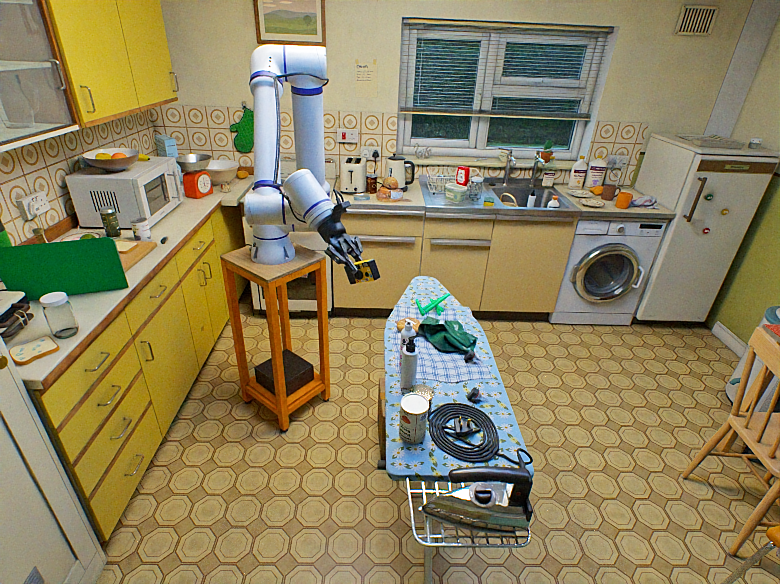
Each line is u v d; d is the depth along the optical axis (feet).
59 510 4.746
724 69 9.777
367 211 9.156
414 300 5.930
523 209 9.232
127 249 6.565
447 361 4.814
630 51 9.575
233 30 9.270
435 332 5.146
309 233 9.410
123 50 7.091
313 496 6.554
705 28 9.360
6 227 6.163
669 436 7.842
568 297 10.457
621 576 5.723
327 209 4.270
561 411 8.281
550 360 9.619
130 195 7.165
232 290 6.975
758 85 9.738
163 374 6.908
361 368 9.146
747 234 9.927
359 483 6.775
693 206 9.026
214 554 5.771
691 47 9.556
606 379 9.135
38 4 5.455
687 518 6.472
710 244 9.652
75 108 6.092
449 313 5.672
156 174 7.647
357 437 7.557
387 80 9.780
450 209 9.204
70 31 5.863
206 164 8.858
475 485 3.300
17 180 6.332
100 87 6.527
